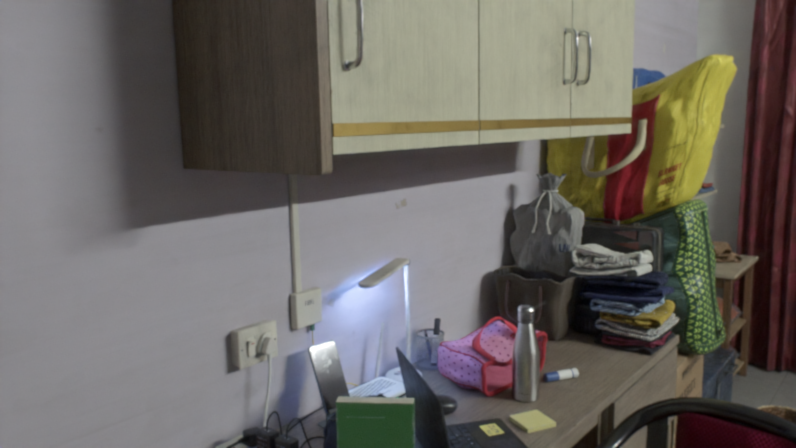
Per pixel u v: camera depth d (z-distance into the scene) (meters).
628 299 2.005
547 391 1.732
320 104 1.067
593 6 1.857
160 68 1.265
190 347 1.366
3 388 1.091
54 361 1.152
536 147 2.486
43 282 1.127
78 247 1.169
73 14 1.132
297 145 1.109
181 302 1.341
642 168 2.284
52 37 1.108
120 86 1.206
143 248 1.267
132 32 1.216
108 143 1.197
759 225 3.822
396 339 1.907
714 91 2.204
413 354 1.977
